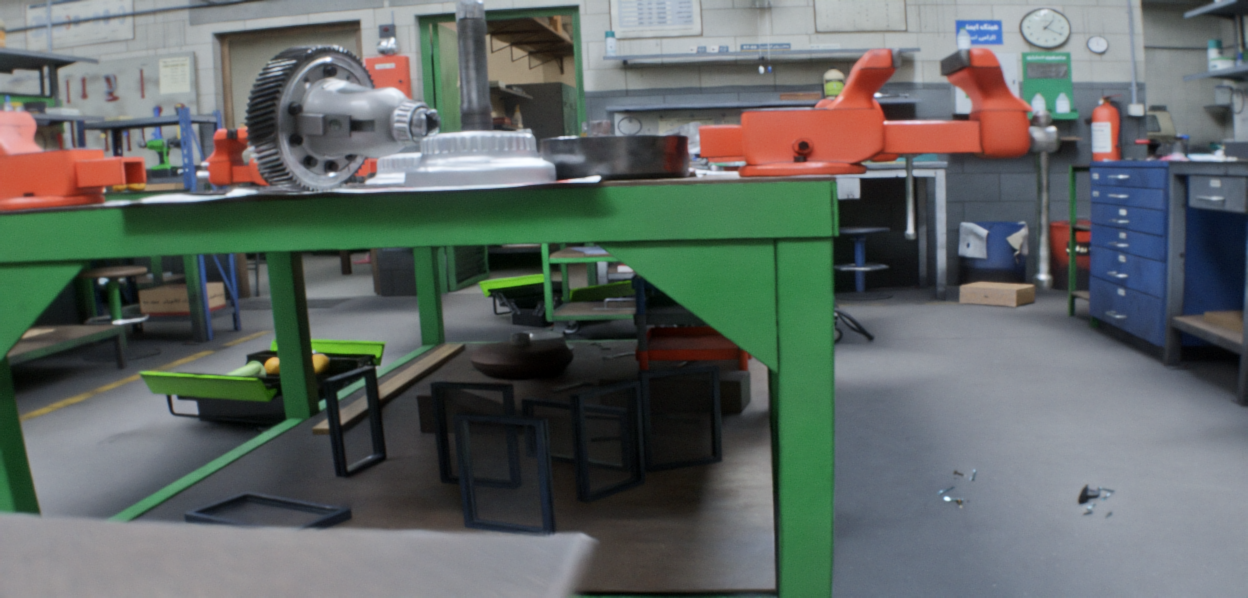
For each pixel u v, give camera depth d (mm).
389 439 2150
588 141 1239
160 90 6251
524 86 8614
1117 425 2728
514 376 2748
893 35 5794
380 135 1229
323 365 3195
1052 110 5693
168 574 135
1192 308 3487
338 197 1192
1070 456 2461
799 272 1162
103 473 2556
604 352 3126
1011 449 2554
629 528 1567
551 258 4233
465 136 1174
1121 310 3914
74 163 1381
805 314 1171
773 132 1250
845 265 5741
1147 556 1783
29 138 1453
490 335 4720
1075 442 2584
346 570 138
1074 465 2384
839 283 6123
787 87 5920
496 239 1183
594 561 1433
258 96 1188
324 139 1237
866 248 6064
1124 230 3839
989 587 1703
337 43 10450
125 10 6205
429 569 138
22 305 1273
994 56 1178
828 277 1160
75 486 2436
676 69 5962
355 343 3373
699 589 1322
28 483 1377
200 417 2997
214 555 143
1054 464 2403
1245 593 1573
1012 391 3210
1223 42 9472
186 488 1838
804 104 5930
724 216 1152
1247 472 2229
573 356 2841
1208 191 3052
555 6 6001
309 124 1222
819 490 1212
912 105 5867
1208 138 9747
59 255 1244
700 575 1368
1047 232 1278
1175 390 3108
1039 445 2576
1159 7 9529
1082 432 2677
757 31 5870
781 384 1191
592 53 5991
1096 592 1644
